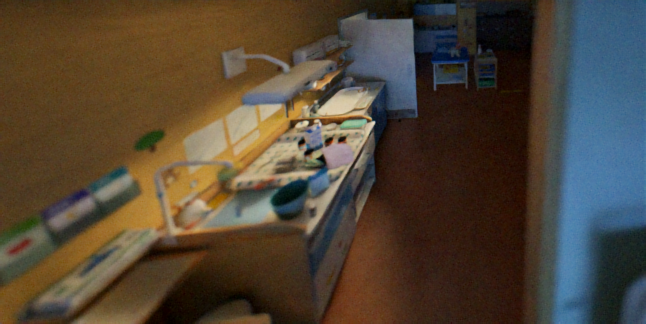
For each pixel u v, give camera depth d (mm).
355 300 1410
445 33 6226
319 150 1741
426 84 4348
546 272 756
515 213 1936
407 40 3099
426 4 6264
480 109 3501
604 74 674
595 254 782
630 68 680
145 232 1016
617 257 794
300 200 1268
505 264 1588
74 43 906
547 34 667
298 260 1210
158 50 1161
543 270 753
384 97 2994
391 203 2024
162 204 1083
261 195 1401
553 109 661
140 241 989
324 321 1323
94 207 932
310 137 1699
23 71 798
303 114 2128
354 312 1359
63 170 875
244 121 1622
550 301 778
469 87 4224
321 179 1417
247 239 1156
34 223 806
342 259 1539
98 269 886
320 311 1287
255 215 1275
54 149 856
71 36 899
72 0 903
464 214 1928
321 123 2074
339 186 1476
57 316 794
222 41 1481
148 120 1119
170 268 1045
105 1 988
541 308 779
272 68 1880
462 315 1346
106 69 987
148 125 1118
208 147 1385
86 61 934
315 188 1395
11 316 769
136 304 929
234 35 1562
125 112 1042
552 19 631
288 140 1846
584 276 792
